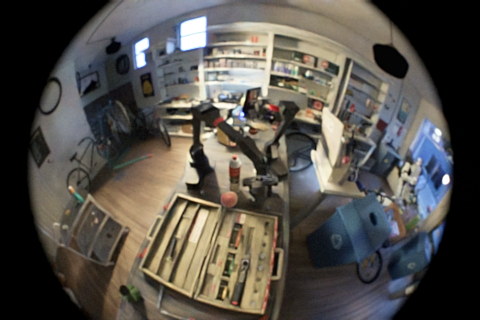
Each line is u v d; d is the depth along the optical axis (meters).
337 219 0.805
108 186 1.569
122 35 0.760
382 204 1.247
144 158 2.118
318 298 0.706
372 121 1.625
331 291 0.726
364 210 0.644
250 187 0.539
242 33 1.355
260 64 1.774
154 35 1.314
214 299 0.295
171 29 1.275
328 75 1.539
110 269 0.667
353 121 1.940
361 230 0.550
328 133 0.450
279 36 1.282
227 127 0.478
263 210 0.618
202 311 0.264
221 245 0.460
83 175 1.214
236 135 0.471
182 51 1.607
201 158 0.756
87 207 1.137
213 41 1.435
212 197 0.660
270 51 1.391
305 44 1.272
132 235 1.112
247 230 0.514
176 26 1.151
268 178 0.531
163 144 2.523
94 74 1.359
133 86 2.256
